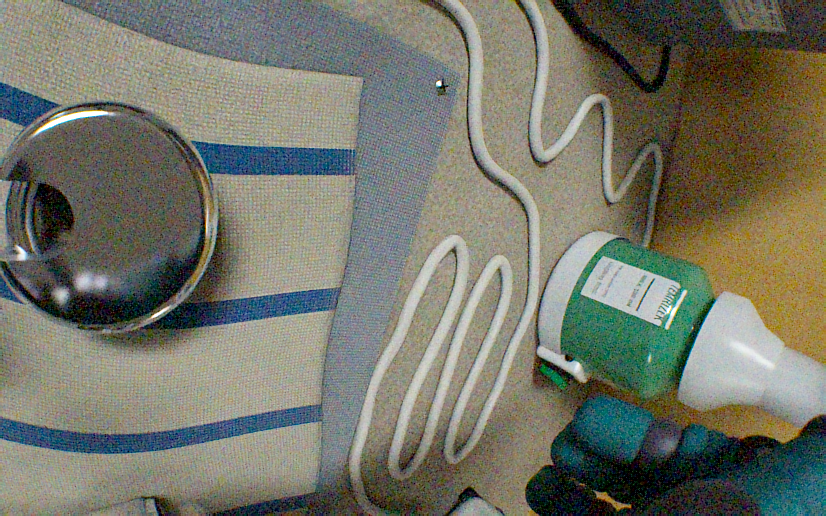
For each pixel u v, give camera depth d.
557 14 0.227
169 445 0.157
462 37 0.195
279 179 0.156
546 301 0.281
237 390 0.170
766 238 0.285
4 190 0.102
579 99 0.258
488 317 0.262
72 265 0.099
